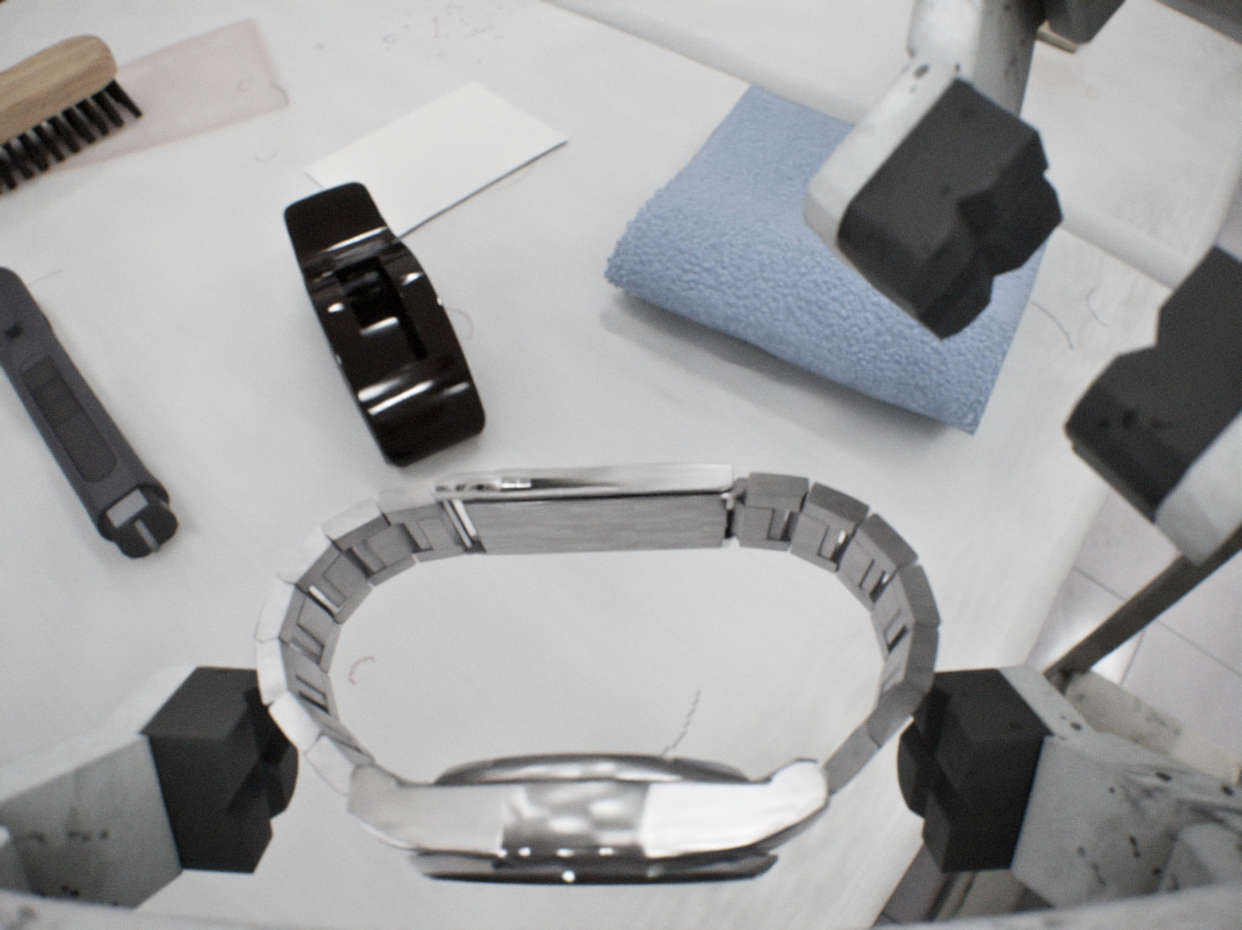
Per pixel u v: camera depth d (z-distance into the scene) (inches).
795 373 12.29
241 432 11.66
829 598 10.27
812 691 9.61
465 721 9.40
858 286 10.97
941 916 30.01
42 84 14.44
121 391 12.13
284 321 12.91
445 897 8.31
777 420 11.79
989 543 10.68
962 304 3.00
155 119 16.33
